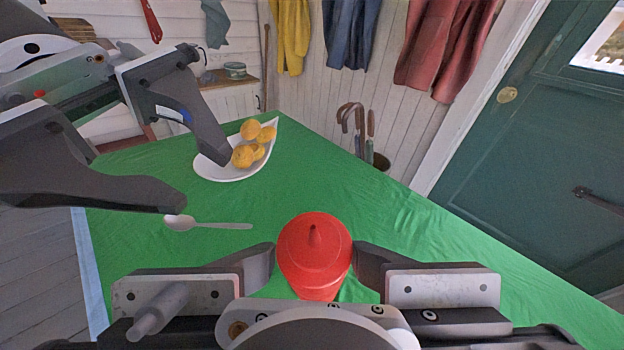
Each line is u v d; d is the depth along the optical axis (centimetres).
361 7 99.8
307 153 71.4
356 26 104.9
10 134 8.7
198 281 7.2
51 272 99.2
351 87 130.4
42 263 101.8
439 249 47.3
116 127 141.7
